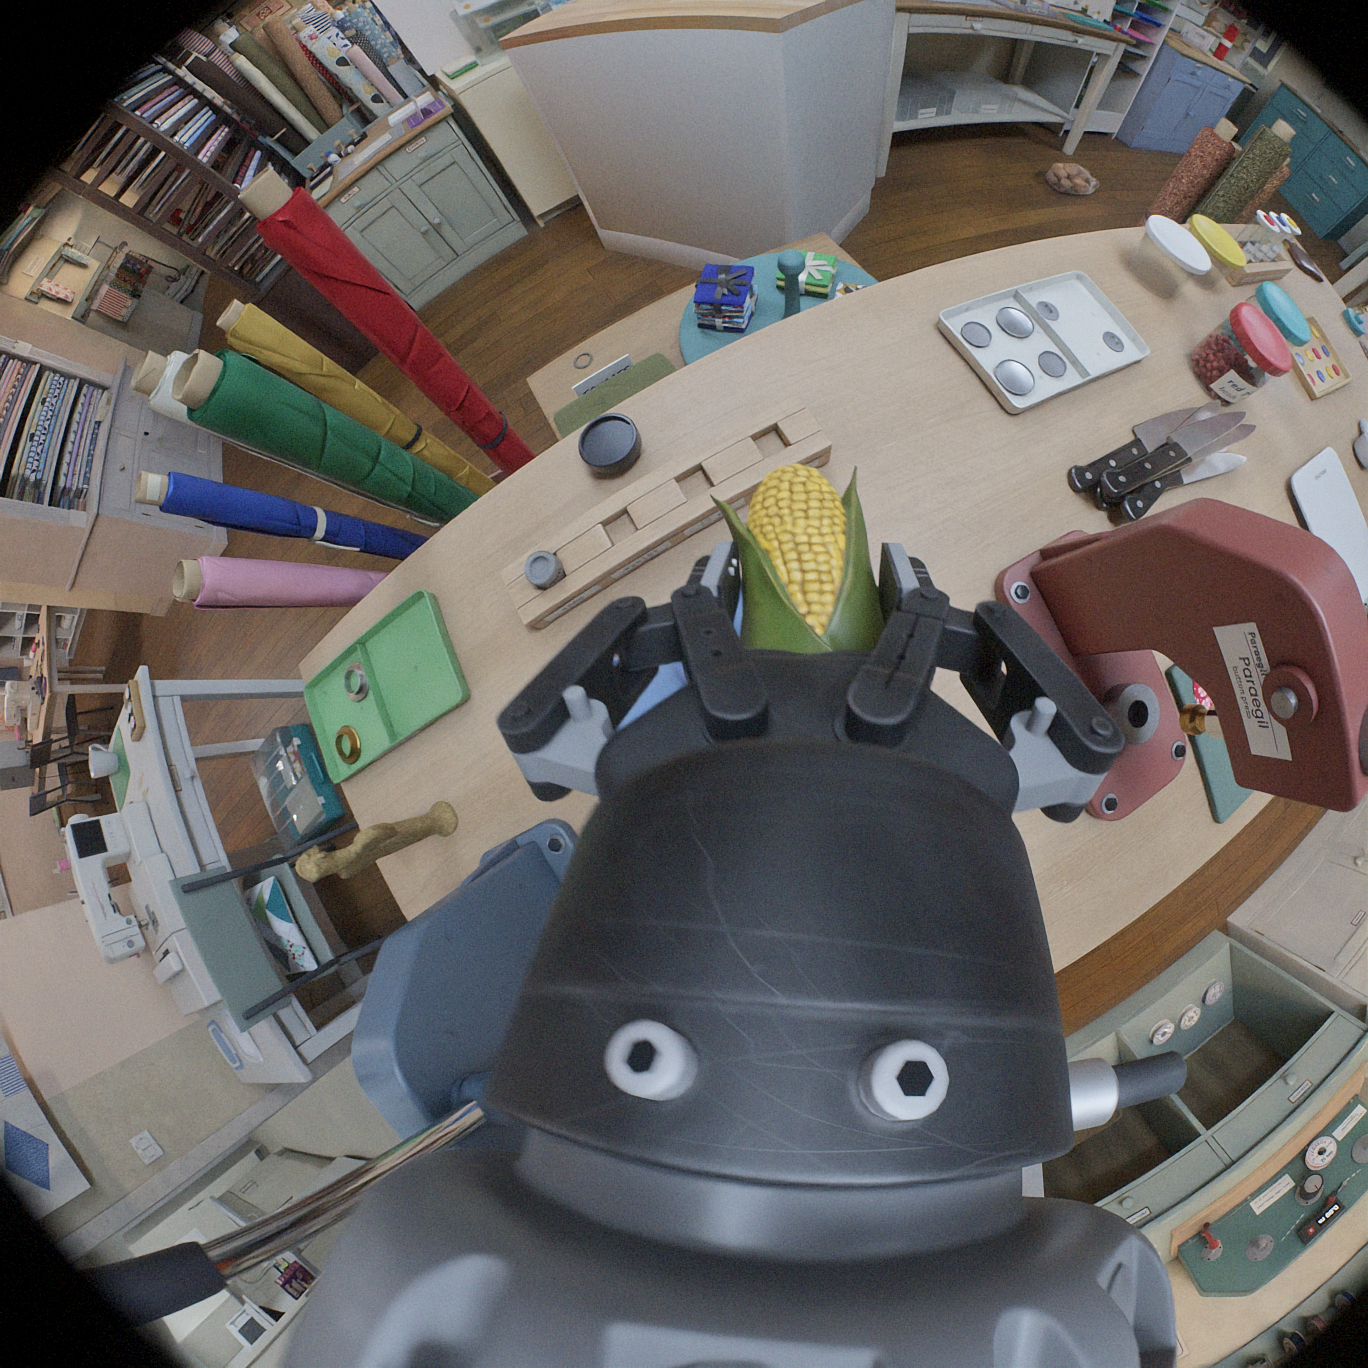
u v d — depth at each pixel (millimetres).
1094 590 262
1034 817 352
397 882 430
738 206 899
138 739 738
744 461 341
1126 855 341
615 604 134
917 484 356
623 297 1286
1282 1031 701
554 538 361
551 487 393
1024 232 1093
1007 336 333
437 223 1047
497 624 403
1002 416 343
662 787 56
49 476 580
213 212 442
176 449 1259
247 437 201
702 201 920
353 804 434
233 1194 1103
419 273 1229
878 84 609
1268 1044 768
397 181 806
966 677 131
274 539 1507
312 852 264
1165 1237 394
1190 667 201
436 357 408
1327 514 269
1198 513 167
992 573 351
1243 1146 420
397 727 417
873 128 777
